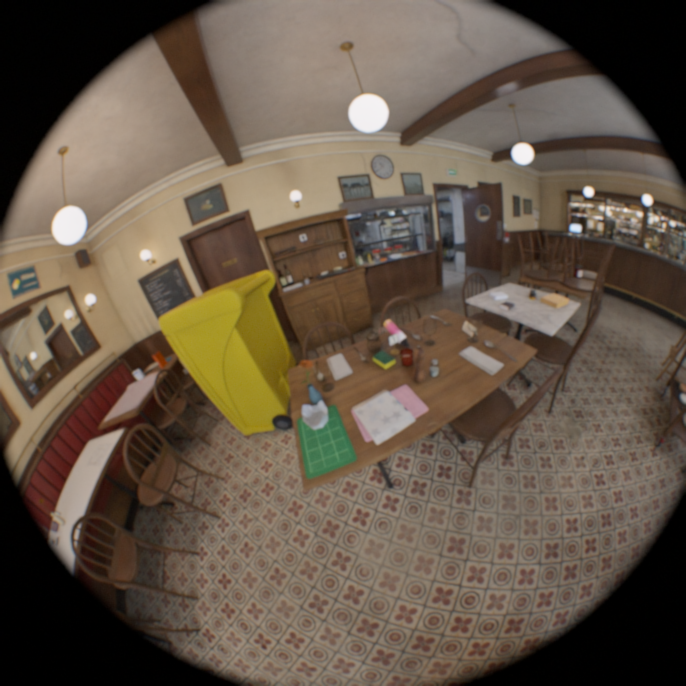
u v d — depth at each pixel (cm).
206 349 107.0
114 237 132.9
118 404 108.9
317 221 211.5
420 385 74.4
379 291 316.5
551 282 129.9
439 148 231.6
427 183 257.1
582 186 222.7
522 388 127.9
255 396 134.0
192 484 109.6
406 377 80.4
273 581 53.5
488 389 62.5
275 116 118.8
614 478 37.7
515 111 100.9
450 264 559.4
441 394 67.5
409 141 200.8
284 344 190.0
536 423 98.7
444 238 560.8
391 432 58.7
